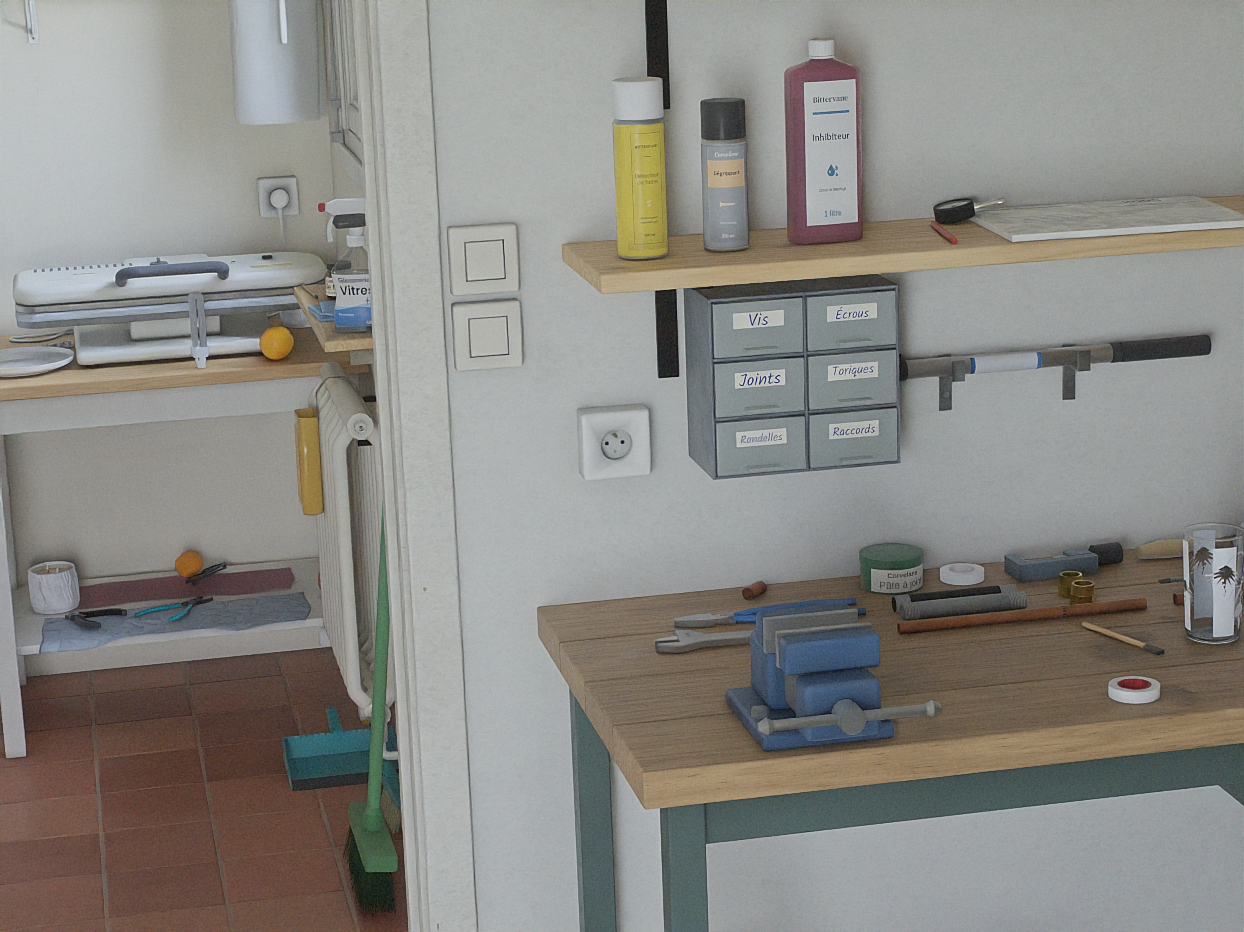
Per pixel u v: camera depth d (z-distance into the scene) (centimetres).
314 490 509.7
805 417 315.2
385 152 309.6
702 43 315.2
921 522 334.8
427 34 307.3
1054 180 328.1
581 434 320.0
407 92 308.2
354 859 472.3
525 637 327.5
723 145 303.6
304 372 533.3
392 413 318.0
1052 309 331.9
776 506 330.3
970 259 303.8
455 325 314.7
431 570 321.9
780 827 278.7
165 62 567.8
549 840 334.2
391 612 326.8
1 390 521.9
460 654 325.1
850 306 312.7
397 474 319.3
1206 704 283.5
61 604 561.0
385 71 307.2
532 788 332.2
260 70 551.6
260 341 535.9
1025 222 314.3
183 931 454.6
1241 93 330.5
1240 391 339.7
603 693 294.2
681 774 270.7
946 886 347.1
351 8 532.2
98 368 536.2
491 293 315.0
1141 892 353.2
